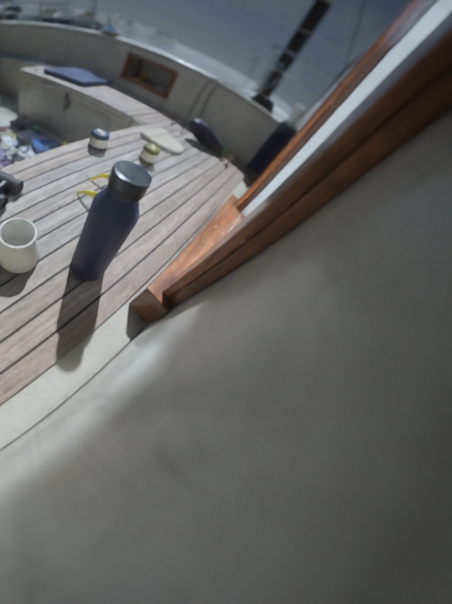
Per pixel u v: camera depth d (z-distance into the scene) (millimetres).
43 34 1255
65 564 56
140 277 510
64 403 393
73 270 500
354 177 65
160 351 245
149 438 113
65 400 401
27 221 449
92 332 458
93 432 184
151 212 607
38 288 485
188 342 195
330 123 193
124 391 225
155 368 212
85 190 624
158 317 418
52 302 474
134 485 83
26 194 603
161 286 405
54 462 176
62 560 59
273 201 146
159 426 116
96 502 89
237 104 715
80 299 479
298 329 69
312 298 71
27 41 1391
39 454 221
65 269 508
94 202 330
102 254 393
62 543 71
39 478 161
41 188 616
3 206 571
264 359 81
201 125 789
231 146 890
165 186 672
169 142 799
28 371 413
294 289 92
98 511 81
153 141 794
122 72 1105
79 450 167
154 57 883
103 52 1089
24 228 479
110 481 100
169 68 865
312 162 93
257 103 653
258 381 74
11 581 57
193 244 459
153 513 59
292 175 130
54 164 671
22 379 407
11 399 397
